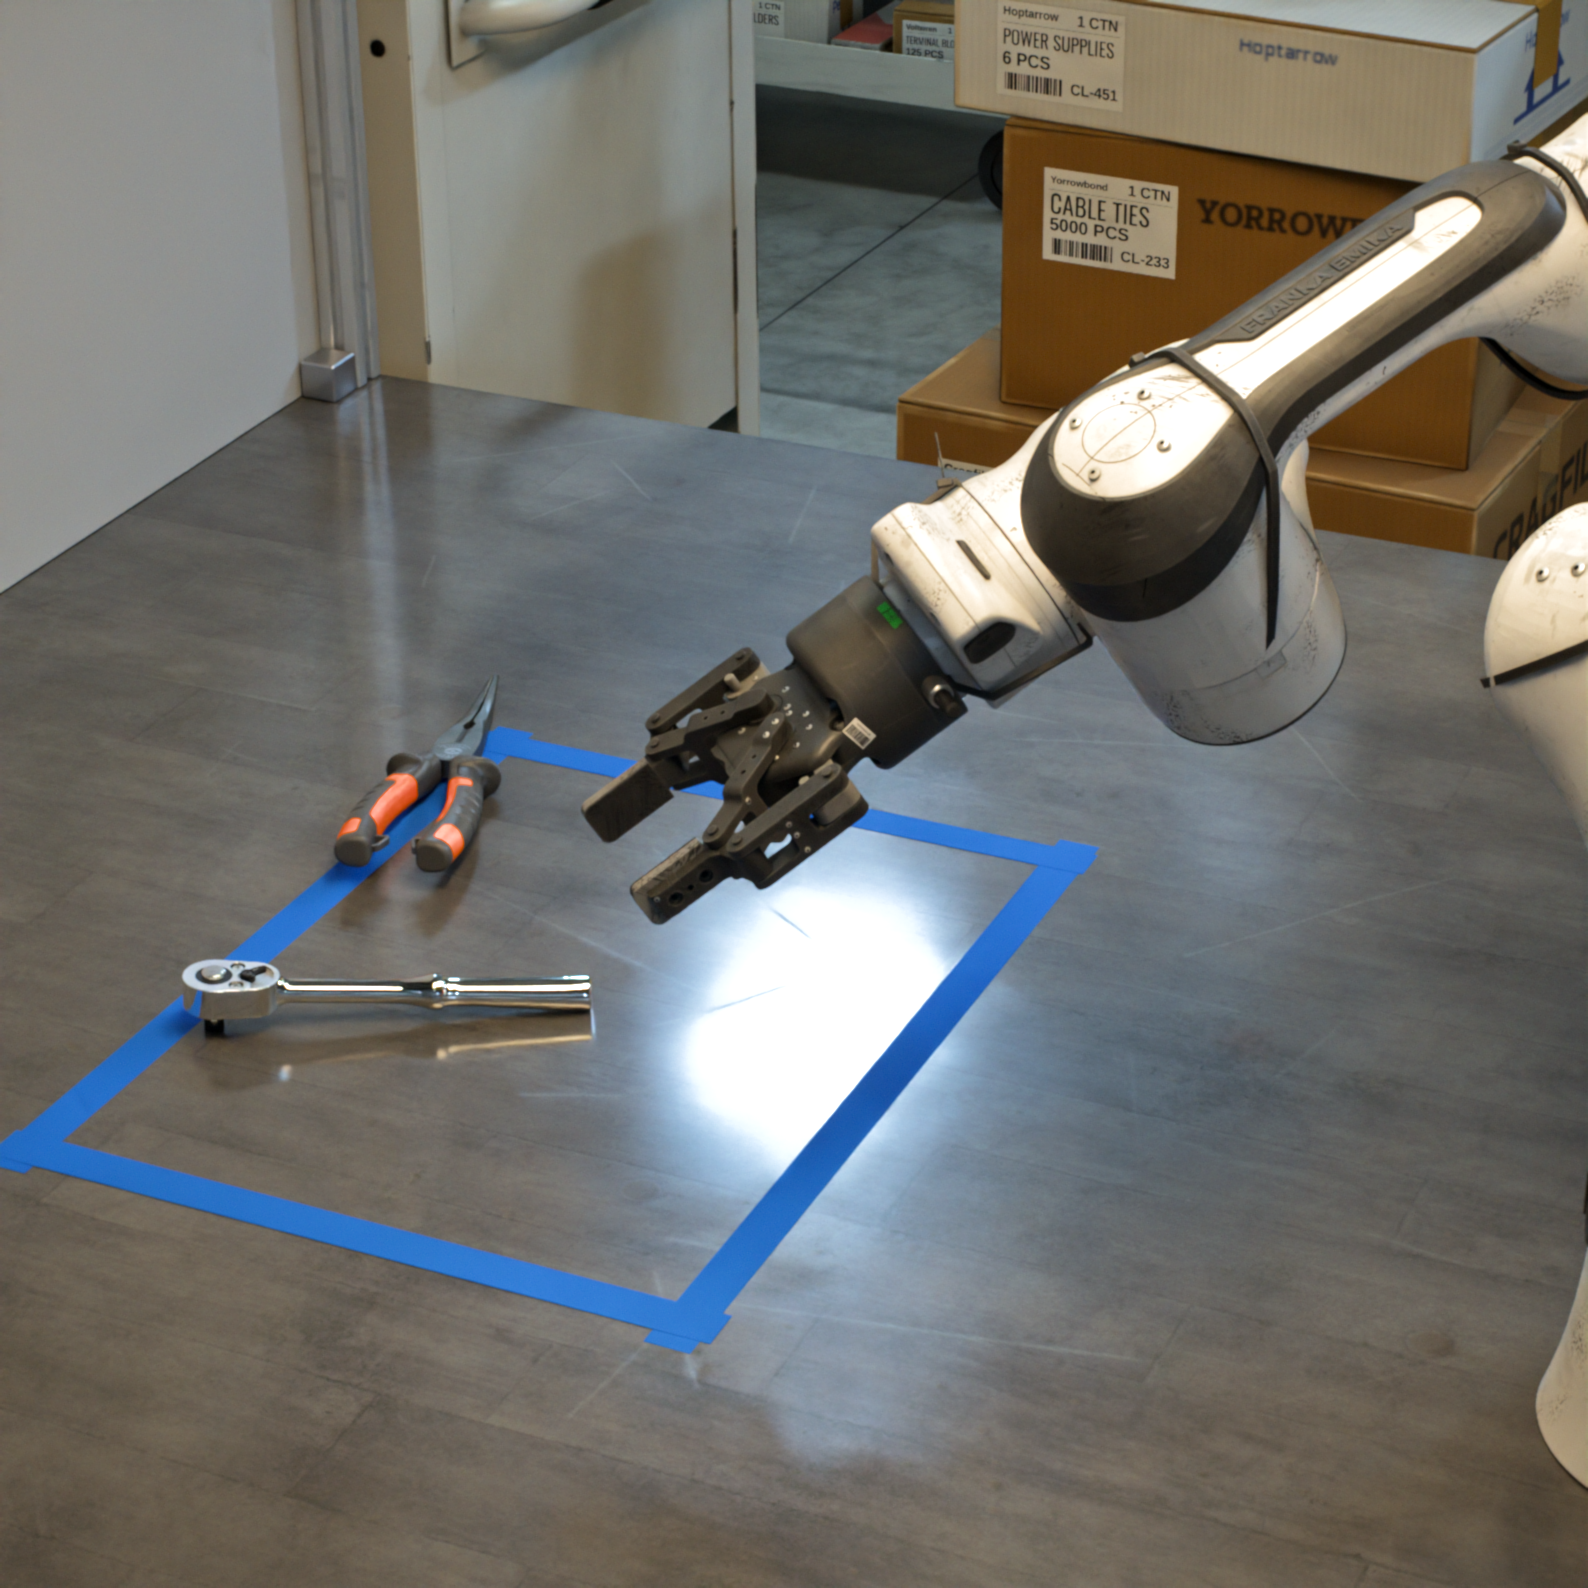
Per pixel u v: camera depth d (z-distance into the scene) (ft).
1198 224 8.851
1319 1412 5.107
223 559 7.658
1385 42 8.394
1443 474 8.845
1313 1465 5.005
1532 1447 5.034
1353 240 5.002
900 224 16.384
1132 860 6.490
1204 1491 4.959
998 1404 5.130
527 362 9.448
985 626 5.102
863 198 16.698
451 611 7.423
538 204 9.338
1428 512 8.739
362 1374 5.207
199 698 7.091
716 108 10.110
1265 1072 5.876
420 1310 5.339
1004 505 5.261
